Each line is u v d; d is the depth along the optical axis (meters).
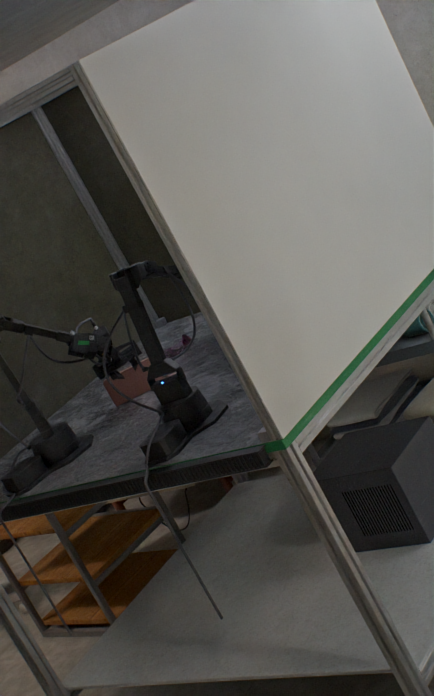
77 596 4.835
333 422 4.541
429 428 3.542
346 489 3.478
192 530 5.041
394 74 3.411
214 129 2.746
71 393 4.095
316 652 3.182
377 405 4.470
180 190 2.610
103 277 4.332
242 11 2.930
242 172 2.789
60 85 2.521
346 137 3.154
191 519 5.161
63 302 4.161
